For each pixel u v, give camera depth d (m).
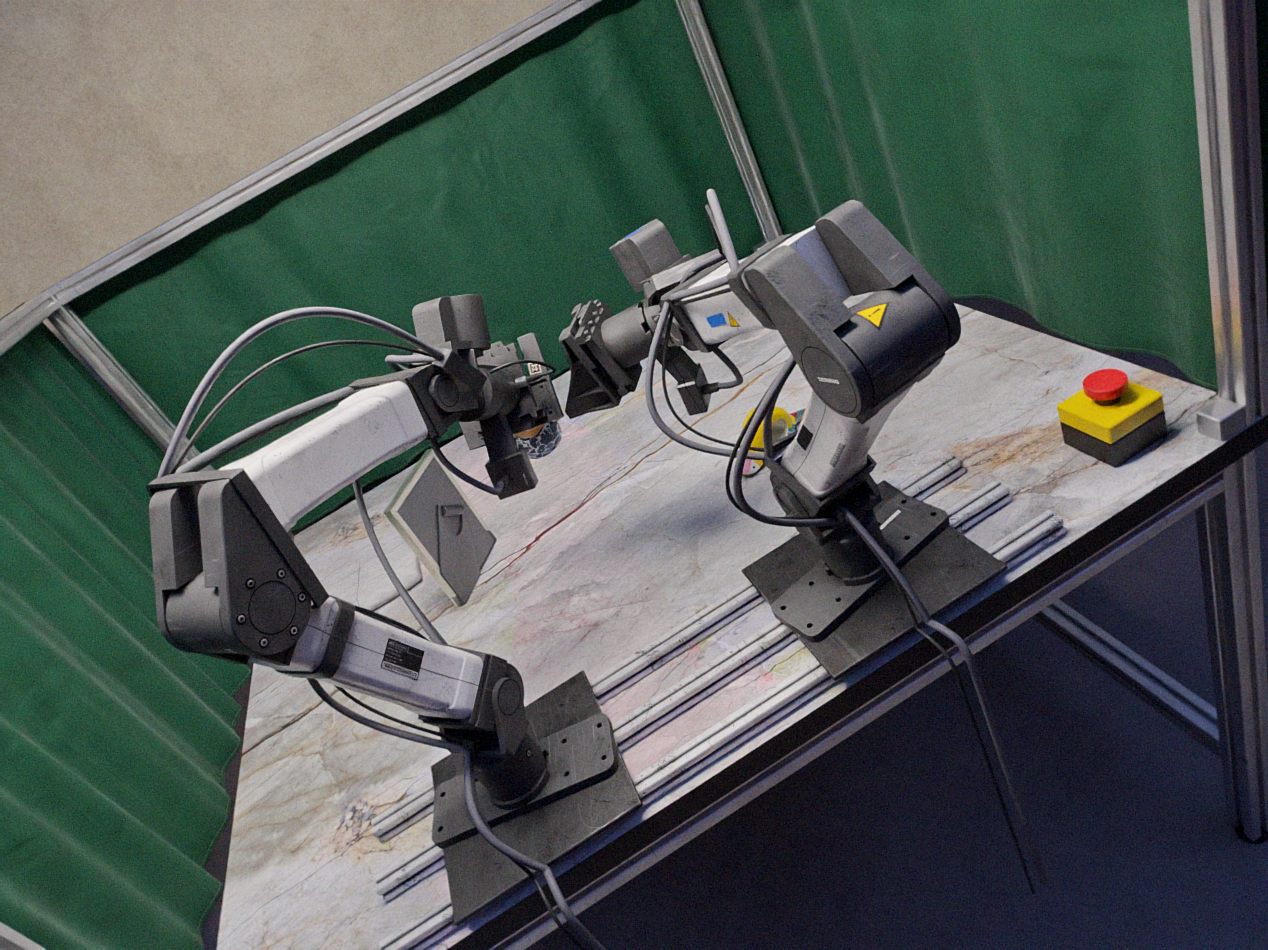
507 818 0.789
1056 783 1.395
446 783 0.850
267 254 1.414
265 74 1.354
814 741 0.811
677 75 1.505
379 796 0.932
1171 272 0.843
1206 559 0.938
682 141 1.556
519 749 0.771
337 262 1.444
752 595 0.899
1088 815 1.335
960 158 1.066
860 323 0.537
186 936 0.853
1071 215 0.911
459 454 1.563
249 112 1.369
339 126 1.323
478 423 0.904
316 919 0.833
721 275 0.684
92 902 0.777
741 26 1.385
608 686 0.885
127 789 0.913
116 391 1.373
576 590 1.071
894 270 0.544
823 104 1.293
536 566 1.155
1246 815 1.169
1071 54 0.801
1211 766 1.312
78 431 1.249
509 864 0.750
